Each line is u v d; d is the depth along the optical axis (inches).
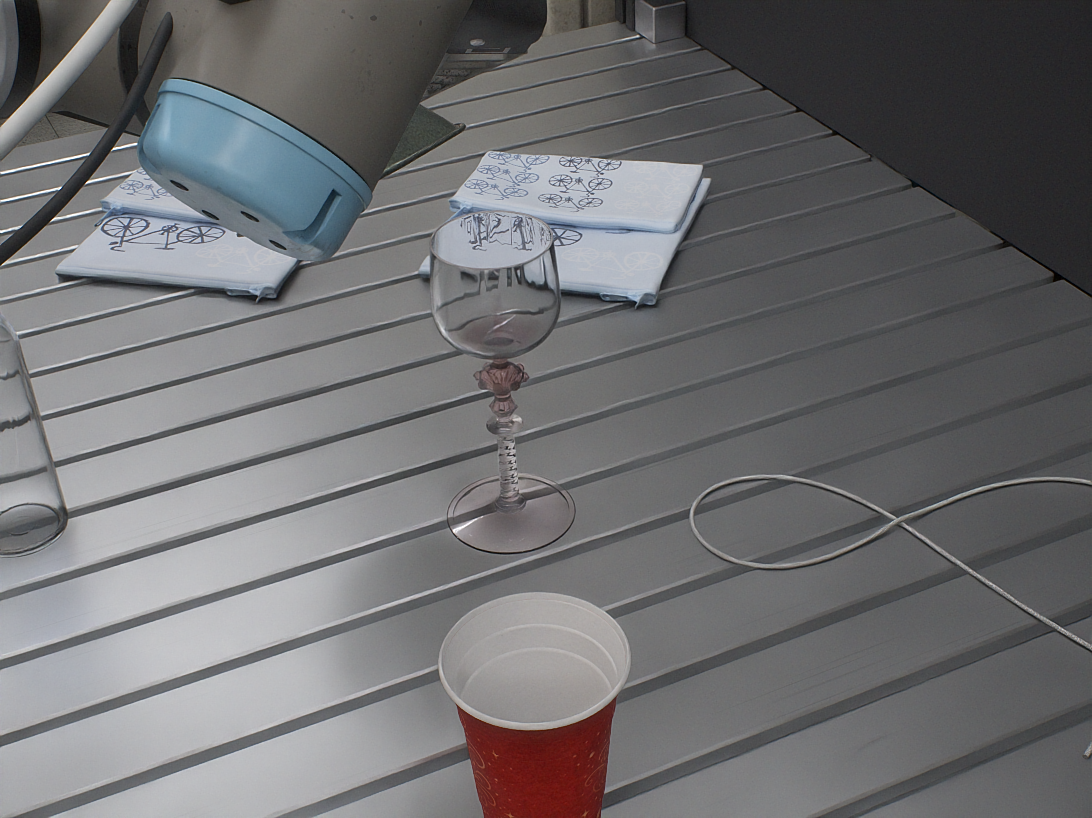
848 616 32.17
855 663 30.52
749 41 54.78
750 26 54.43
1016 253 43.88
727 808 27.62
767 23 53.32
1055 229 42.37
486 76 56.54
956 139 45.34
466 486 35.90
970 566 33.09
